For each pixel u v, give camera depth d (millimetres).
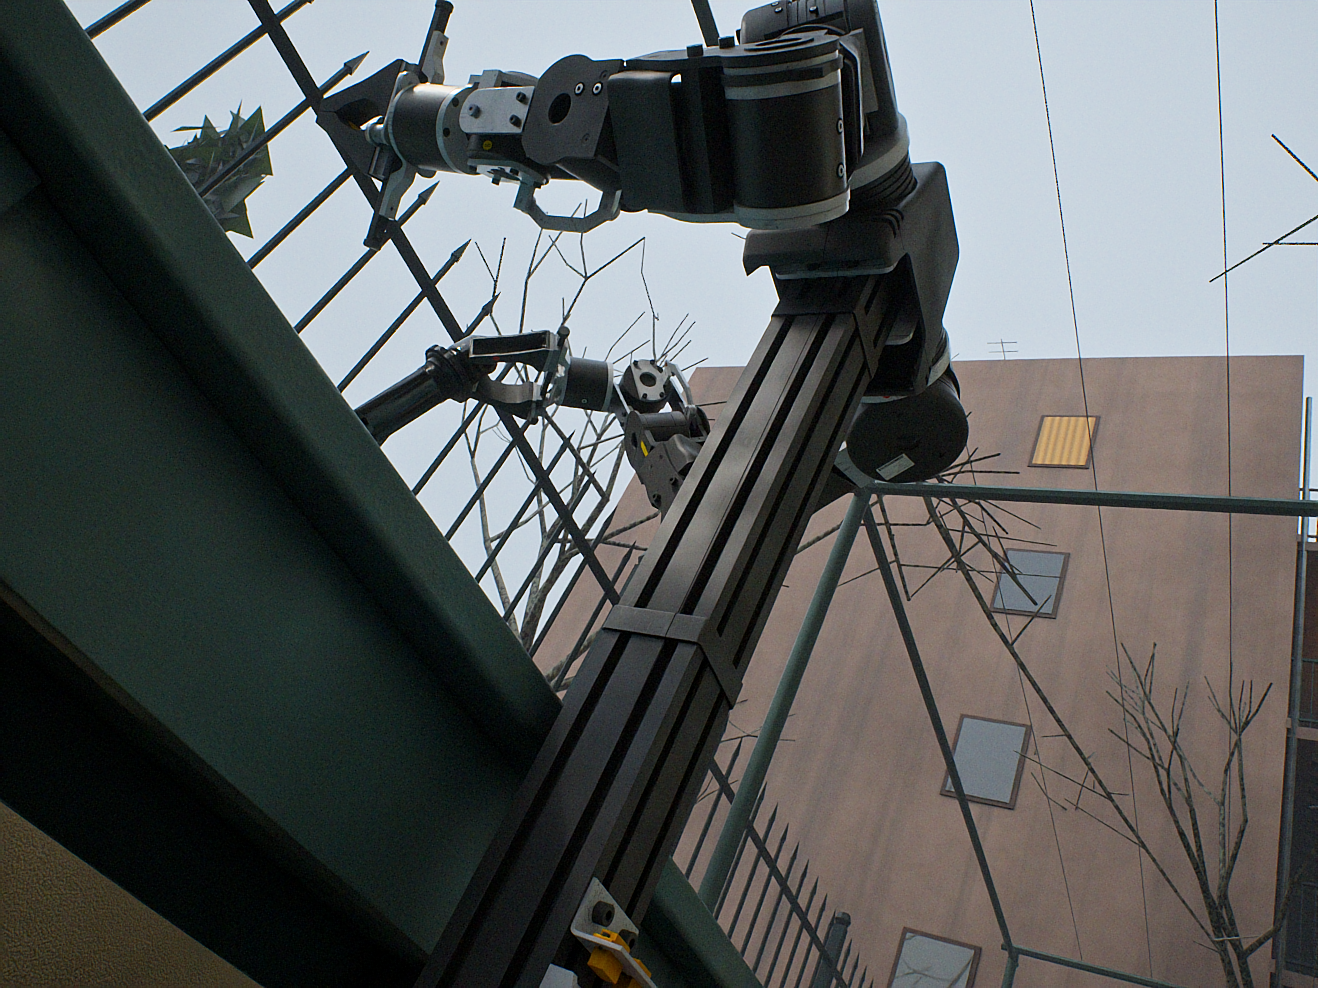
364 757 501
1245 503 2407
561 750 529
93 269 378
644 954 730
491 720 557
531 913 467
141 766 1025
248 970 1141
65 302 370
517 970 459
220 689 432
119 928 1217
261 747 451
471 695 543
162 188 360
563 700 2141
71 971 1168
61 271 368
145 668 403
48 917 1144
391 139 701
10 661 913
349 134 741
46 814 945
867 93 649
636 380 1123
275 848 1089
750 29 675
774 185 507
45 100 325
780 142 496
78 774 970
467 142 685
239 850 1127
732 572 576
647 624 565
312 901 1215
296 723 466
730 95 503
